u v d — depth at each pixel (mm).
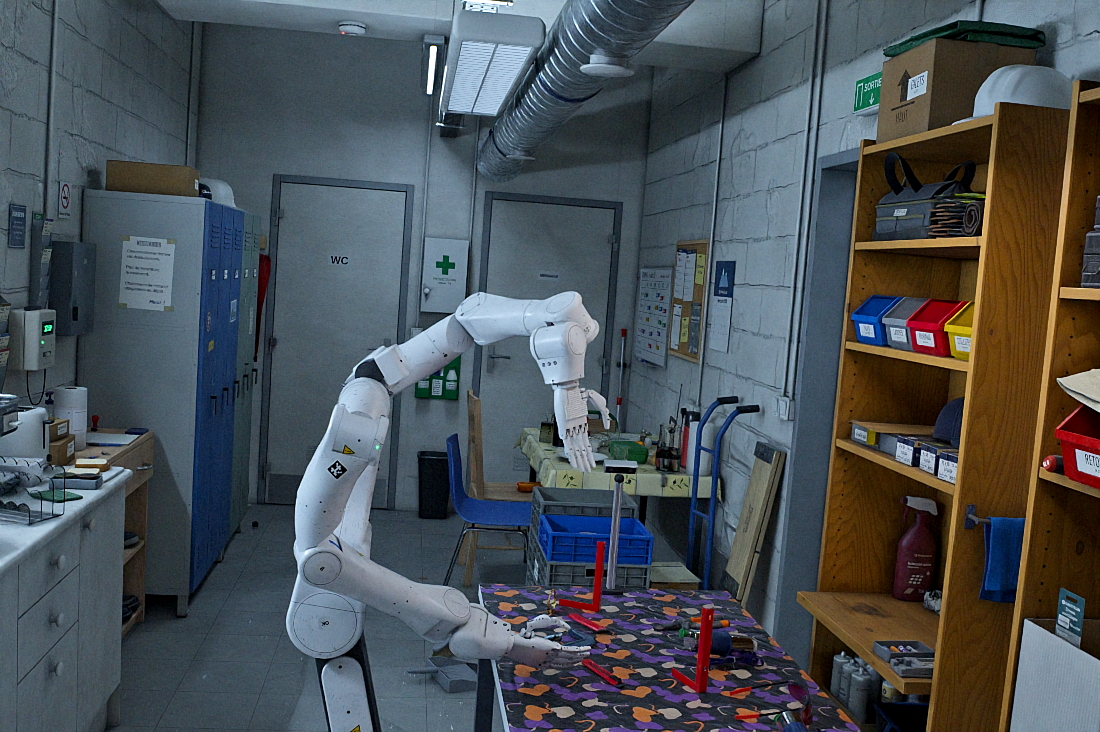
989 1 2696
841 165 3629
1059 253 1815
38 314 3520
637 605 2769
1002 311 2077
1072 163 1794
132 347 4337
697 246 5366
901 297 2558
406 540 6039
